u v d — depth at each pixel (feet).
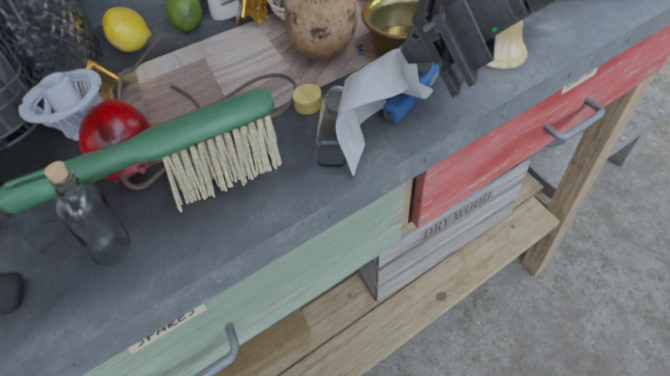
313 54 1.764
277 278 1.470
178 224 1.314
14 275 1.141
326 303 3.286
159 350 1.327
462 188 1.898
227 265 1.211
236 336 1.434
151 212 1.357
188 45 2.089
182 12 2.033
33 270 1.241
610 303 3.983
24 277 1.227
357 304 3.258
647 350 3.676
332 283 1.720
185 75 1.893
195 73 1.897
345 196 1.344
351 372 2.919
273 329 3.149
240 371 2.956
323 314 3.226
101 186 1.459
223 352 1.553
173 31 2.207
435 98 1.632
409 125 1.537
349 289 3.351
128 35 1.964
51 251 1.283
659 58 2.373
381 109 1.614
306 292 1.642
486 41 1.153
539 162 4.184
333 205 1.336
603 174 5.056
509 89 1.632
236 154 1.351
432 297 3.243
